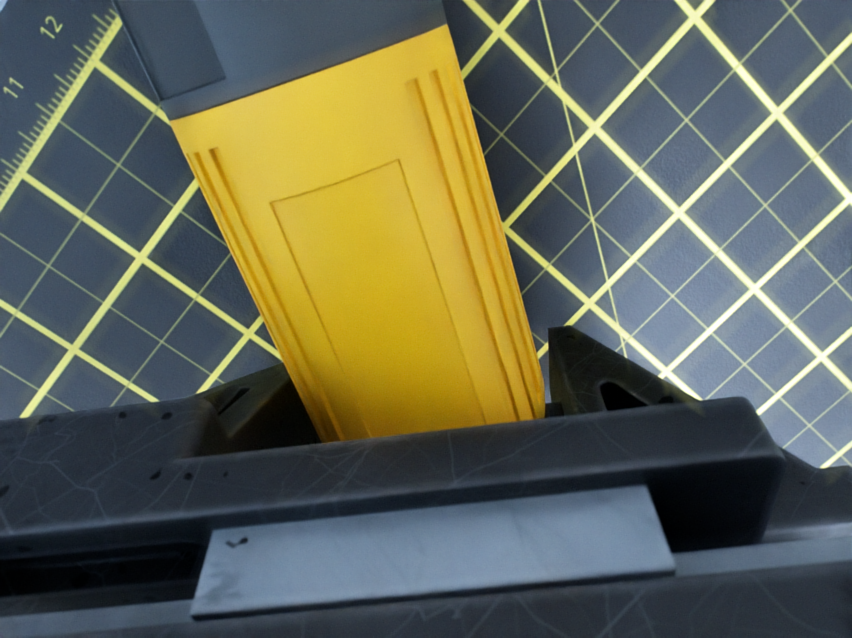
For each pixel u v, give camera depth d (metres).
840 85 0.120
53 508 0.060
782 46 0.116
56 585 0.065
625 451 0.056
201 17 0.066
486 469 0.056
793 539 0.076
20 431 0.070
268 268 0.083
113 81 0.111
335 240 0.077
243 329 0.130
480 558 0.052
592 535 0.052
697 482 0.055
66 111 0.112
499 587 0.050
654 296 0.133
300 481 0.058
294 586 0.053
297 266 0.079
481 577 0.051
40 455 0.066
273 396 0.092
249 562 0.055
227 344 0.131
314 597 0.052
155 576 0.064
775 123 0.121
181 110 0.074
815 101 0.120
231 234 0.083
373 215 0.076
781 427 0.147
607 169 0.123
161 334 0.129
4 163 0.115
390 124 0.073
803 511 0.076
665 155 0.122
